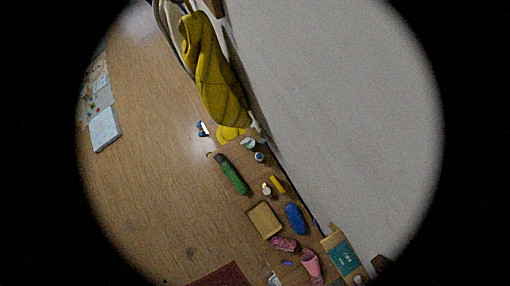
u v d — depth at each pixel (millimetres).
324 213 466
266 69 248
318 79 140
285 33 144
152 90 2048
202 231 1659
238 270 1553
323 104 155
